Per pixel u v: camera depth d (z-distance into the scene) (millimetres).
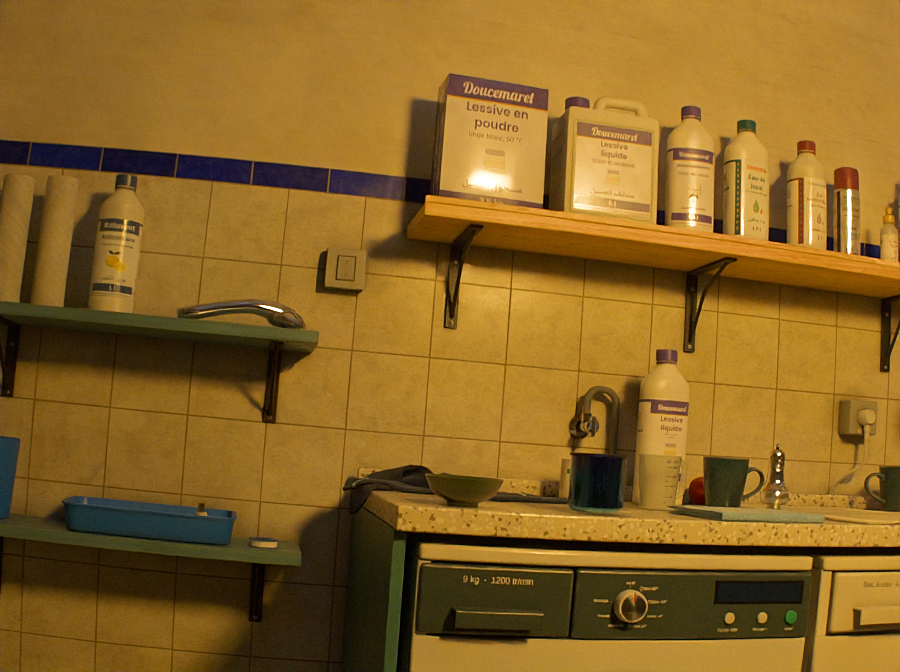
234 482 1872
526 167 1873
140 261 1875
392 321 1951
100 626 1800
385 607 1347
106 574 1811
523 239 1893
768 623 1408
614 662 1365
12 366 1808
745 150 1974
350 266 1908
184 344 1877
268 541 1723
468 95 1859
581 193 1864
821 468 2092
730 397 2065
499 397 1977
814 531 1423
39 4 1877
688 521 1389
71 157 1866
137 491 1836
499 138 1865
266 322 1909
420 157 1991
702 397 2053
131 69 1901
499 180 1858
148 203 1886
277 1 1966
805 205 1966
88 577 1804
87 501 1790
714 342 2068
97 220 1866
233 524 1708
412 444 1938
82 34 1888
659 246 1849
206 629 1836
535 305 2005
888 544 1446
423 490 1680
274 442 1892
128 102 1895
